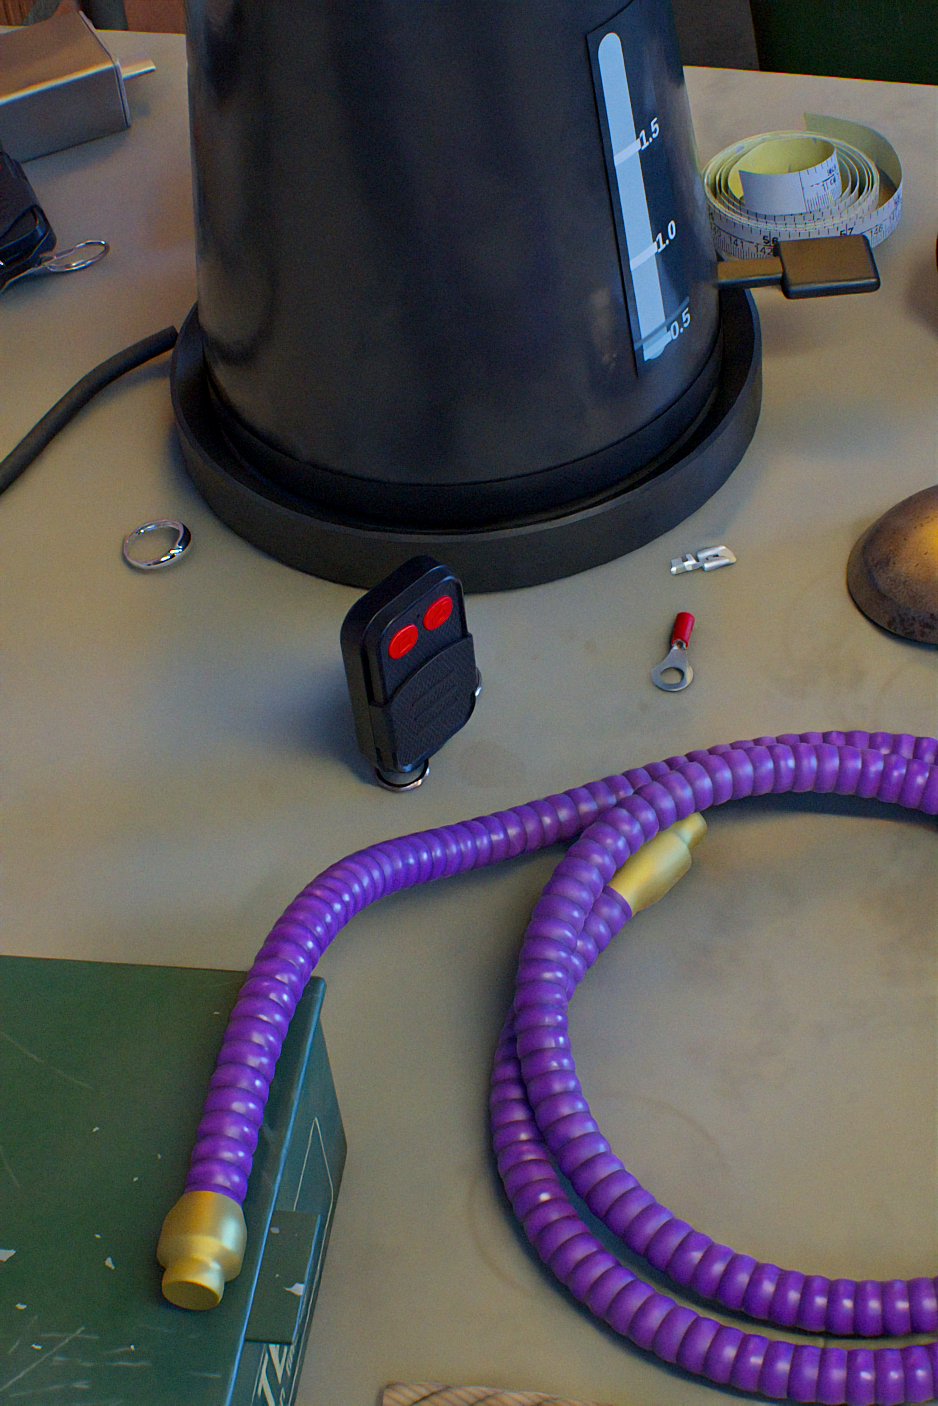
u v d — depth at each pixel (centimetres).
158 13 142.5
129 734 75.4
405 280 72.3
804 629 76.3
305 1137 59.8
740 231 87.7
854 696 74.3
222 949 69.7
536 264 72.6
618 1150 64.4
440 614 70.3
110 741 75.3
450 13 67.4
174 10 144.7
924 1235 62.0
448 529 78.2
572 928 66.0
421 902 70.3
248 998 58.6
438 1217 63.5
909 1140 63.9
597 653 76.2
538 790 72.8
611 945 68.9
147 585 79.7
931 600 74.8
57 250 92.0
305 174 70.8
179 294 89.6
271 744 74.7
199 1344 54.3
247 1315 54.8
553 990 64.7
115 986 61.1
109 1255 56.0
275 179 71.6
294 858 71.7
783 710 74.1
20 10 125.7
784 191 87.0
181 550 79.9
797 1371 58.4
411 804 72.8
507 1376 60.3
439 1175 64.3
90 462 83.8
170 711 75.9
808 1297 59.7
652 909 69.6
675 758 71.4
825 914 69.0
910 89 94.9
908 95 94.7
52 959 61.8
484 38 68.0
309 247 72.4
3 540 81.6
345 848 71.9
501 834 68.4
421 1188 64.1
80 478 83.3
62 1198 57.1
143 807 73.4
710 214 88.6
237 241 74.5
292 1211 58.8
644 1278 61.9
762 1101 65.1
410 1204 63.8
